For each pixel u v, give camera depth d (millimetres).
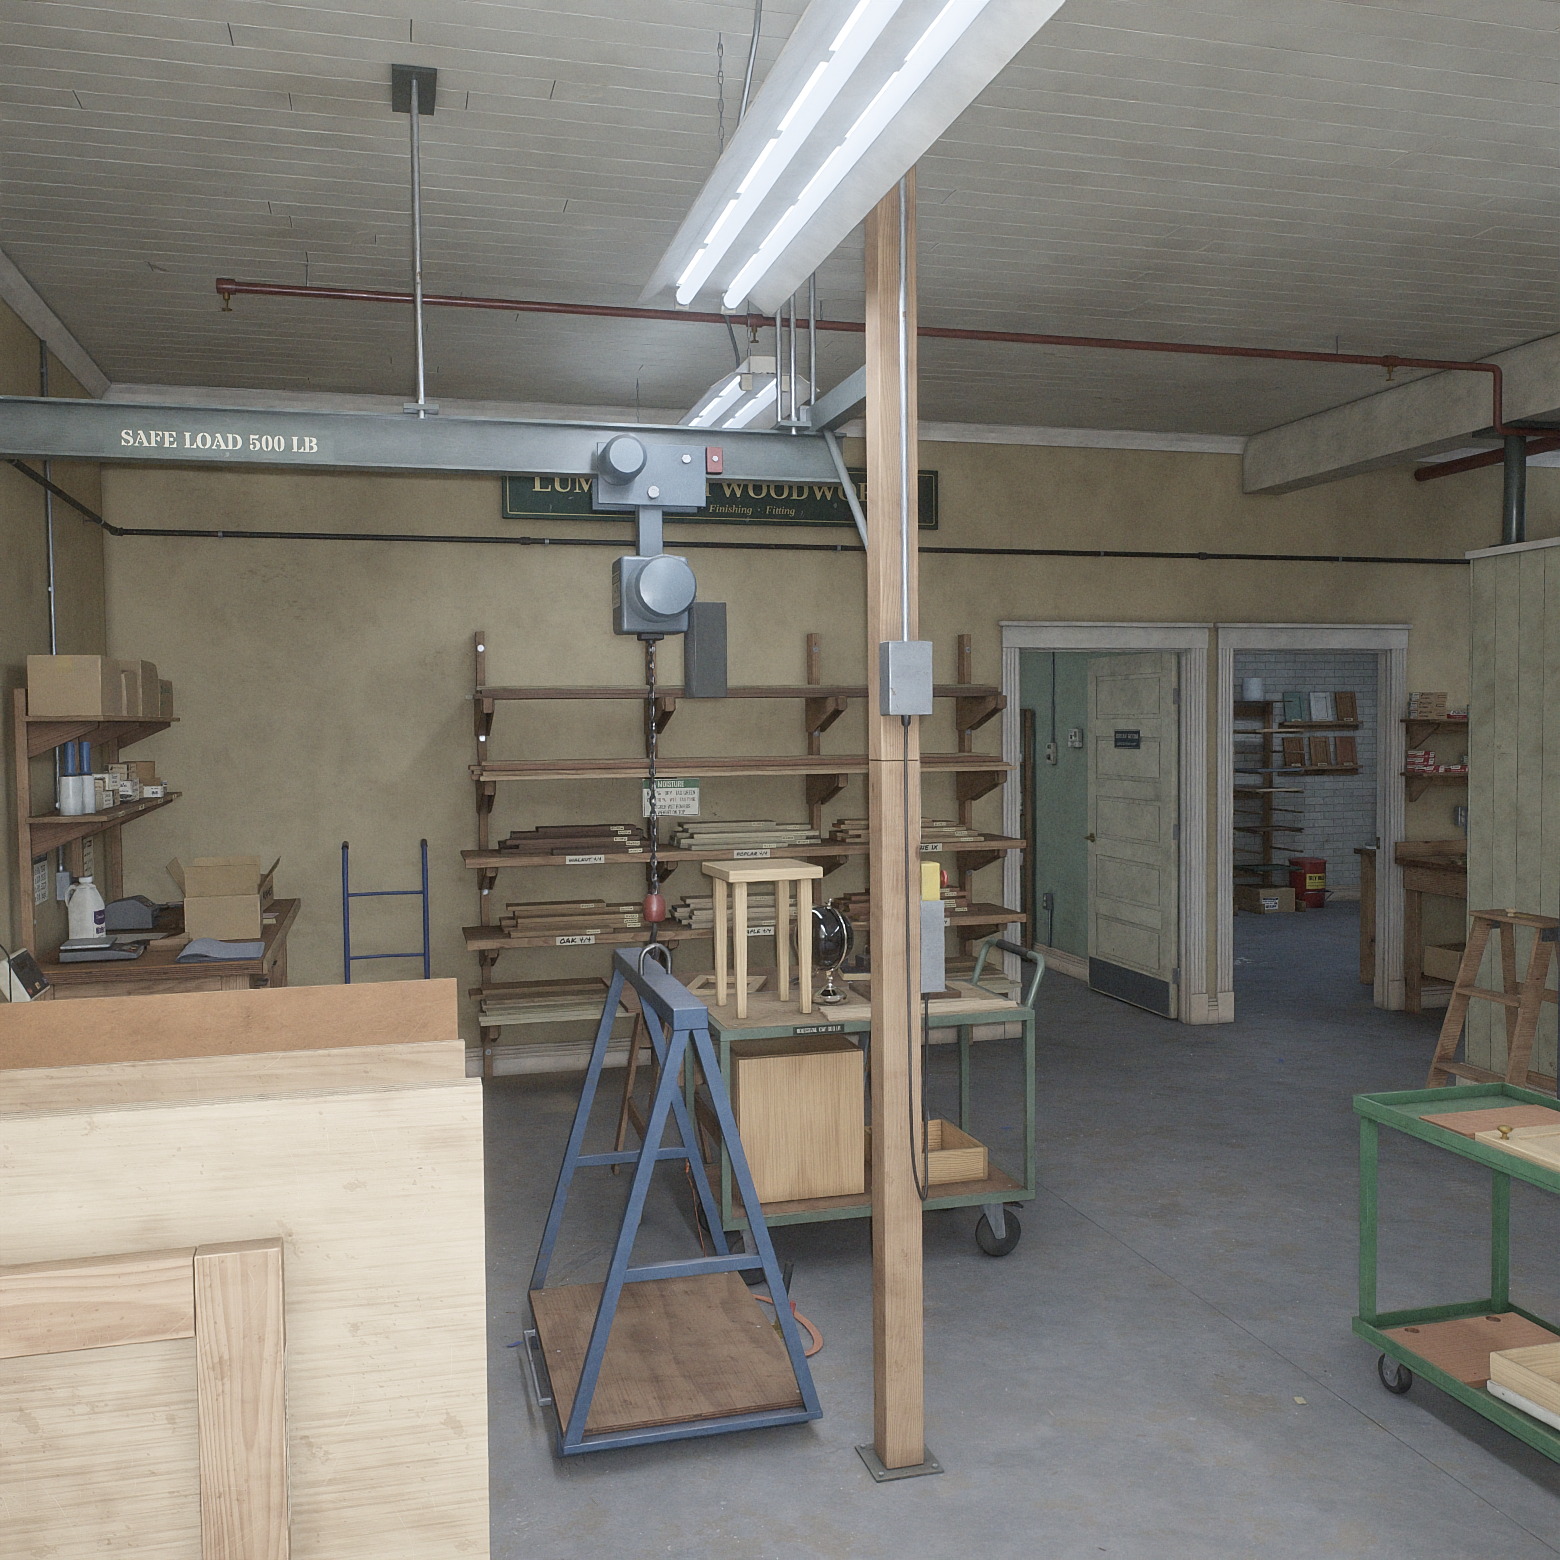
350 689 6694
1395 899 8211
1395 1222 4803
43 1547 1581
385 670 6732
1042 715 9817
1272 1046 7367
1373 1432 3402
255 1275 1575
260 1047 2285
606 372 6236
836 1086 4436
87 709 4747
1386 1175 5292
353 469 3443
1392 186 4132
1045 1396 3597
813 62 2202
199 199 4139
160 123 3615
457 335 5617
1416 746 8144
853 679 7333
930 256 4713
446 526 6779
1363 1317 3608
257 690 6588
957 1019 4408
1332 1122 5985
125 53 3238
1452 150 3874
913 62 2138
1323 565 8023
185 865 6537
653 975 3646
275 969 6524
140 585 6442
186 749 6519
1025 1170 4501
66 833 4766
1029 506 7548
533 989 6655
